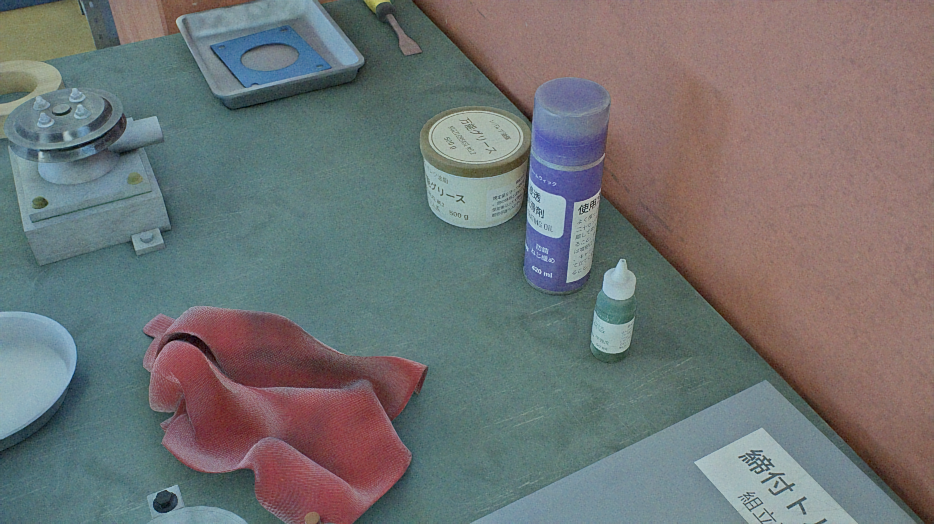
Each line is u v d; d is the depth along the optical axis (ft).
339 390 2.381
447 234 3.059
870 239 2.186
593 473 2.286
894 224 2.104
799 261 2.444
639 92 2.905
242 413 2.417
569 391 2.546
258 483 2.176
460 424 2.458
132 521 2.232
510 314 2.774
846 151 2.173
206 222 3.104
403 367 2.414
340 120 3.582
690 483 2.264
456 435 2.431
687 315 2.773
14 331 2.609
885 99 2.022
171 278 2.892
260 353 2.467
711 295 2.872
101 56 3.959
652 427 2.452
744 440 2.363
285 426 2.313
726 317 2.833
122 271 2.916
